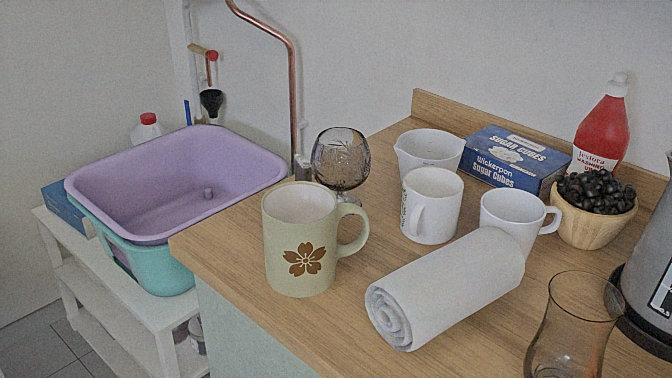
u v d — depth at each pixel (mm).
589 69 939
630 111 920
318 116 1464
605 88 933
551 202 847
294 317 730
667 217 655
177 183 1606
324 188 762
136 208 1534
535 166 949
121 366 1699
